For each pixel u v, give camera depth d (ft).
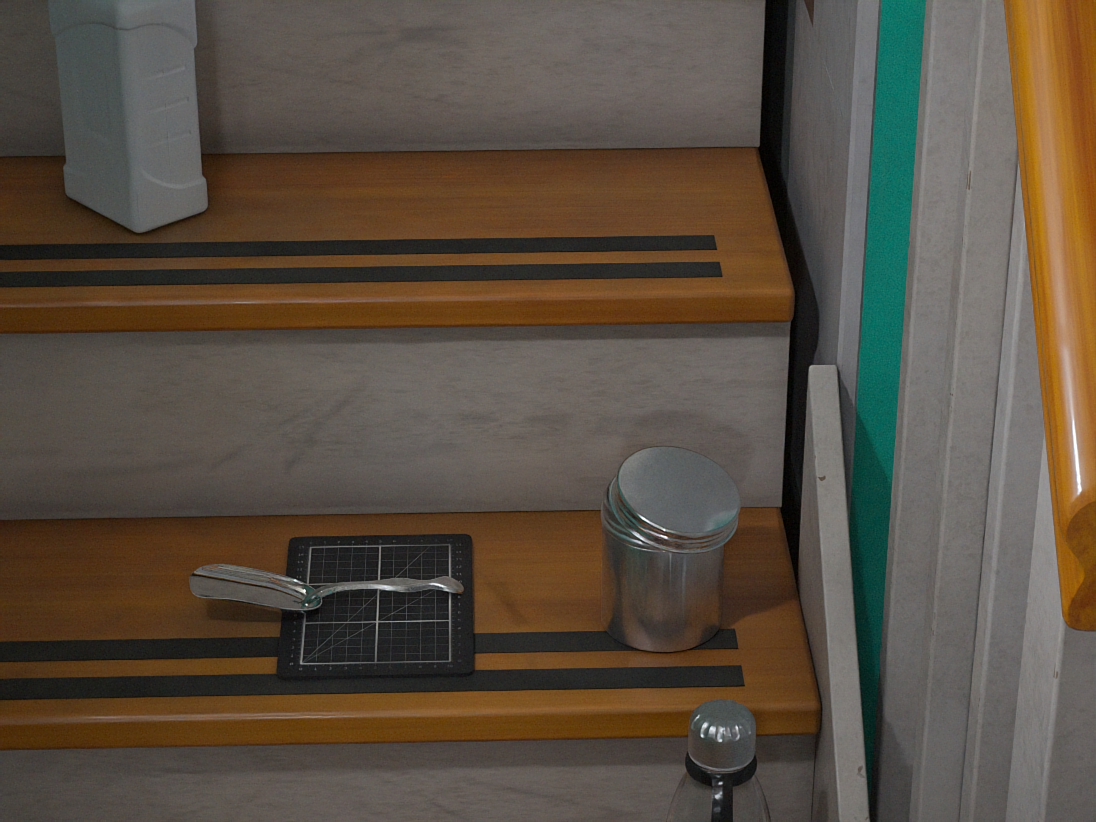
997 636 4.665
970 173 4.760
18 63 6.799
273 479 6.518
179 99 6.426
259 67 6.823
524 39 6.810
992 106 4.698
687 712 5.868
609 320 6.261
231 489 6.527
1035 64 4.070
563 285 6.259
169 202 6.507
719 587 6.050
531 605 6.214
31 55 6.790
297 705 5.864
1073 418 3.867
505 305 6.234
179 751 5.963
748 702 5.876
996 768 4.799
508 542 6.457
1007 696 4.726
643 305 6.245
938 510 5.120
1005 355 4.456
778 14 7.136
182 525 6.527
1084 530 3.849
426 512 6.575
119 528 6.515
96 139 6.486
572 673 5.966
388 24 6.780
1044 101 4.043
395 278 6.286
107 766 5.976
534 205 6.652
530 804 6.061
